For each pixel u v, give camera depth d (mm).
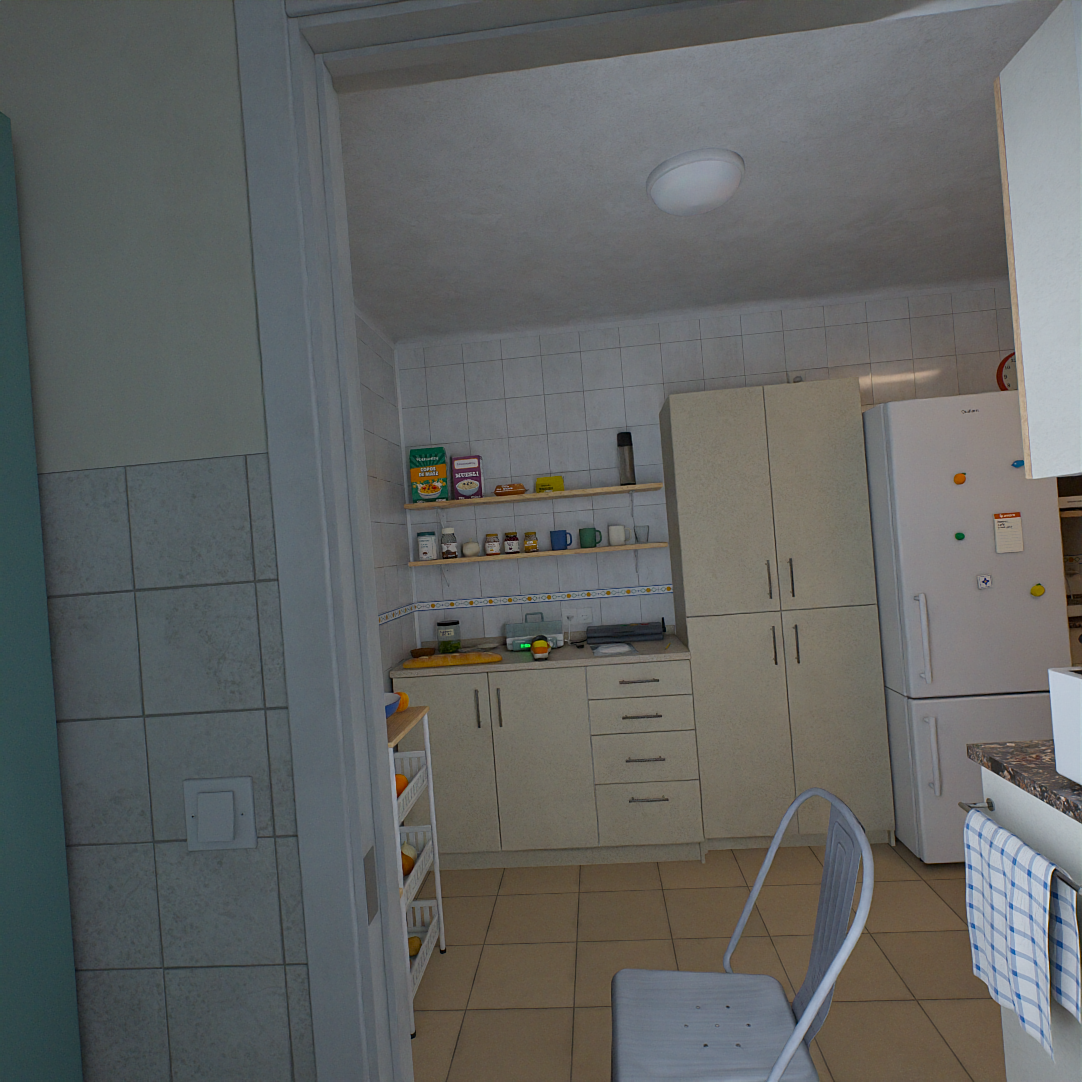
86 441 821
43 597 787
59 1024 763
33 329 826
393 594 3119
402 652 3188
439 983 2178
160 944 815
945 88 1754
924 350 3249
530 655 3023
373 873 821
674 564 3189
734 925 2369
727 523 2886
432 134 1777
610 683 2841
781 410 2867
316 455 787
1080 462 1035
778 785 2871
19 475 767
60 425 823
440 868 2951
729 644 2887
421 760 2333
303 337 787
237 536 804
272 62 790
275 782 801
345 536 819
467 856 2941
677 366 3345
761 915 2417
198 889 809
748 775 2881
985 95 1796
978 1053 1727
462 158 1897
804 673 2861
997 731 2580
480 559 3207
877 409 2708
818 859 2787
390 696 2201
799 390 2861
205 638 807
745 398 2879
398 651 3127
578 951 2289
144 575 813
